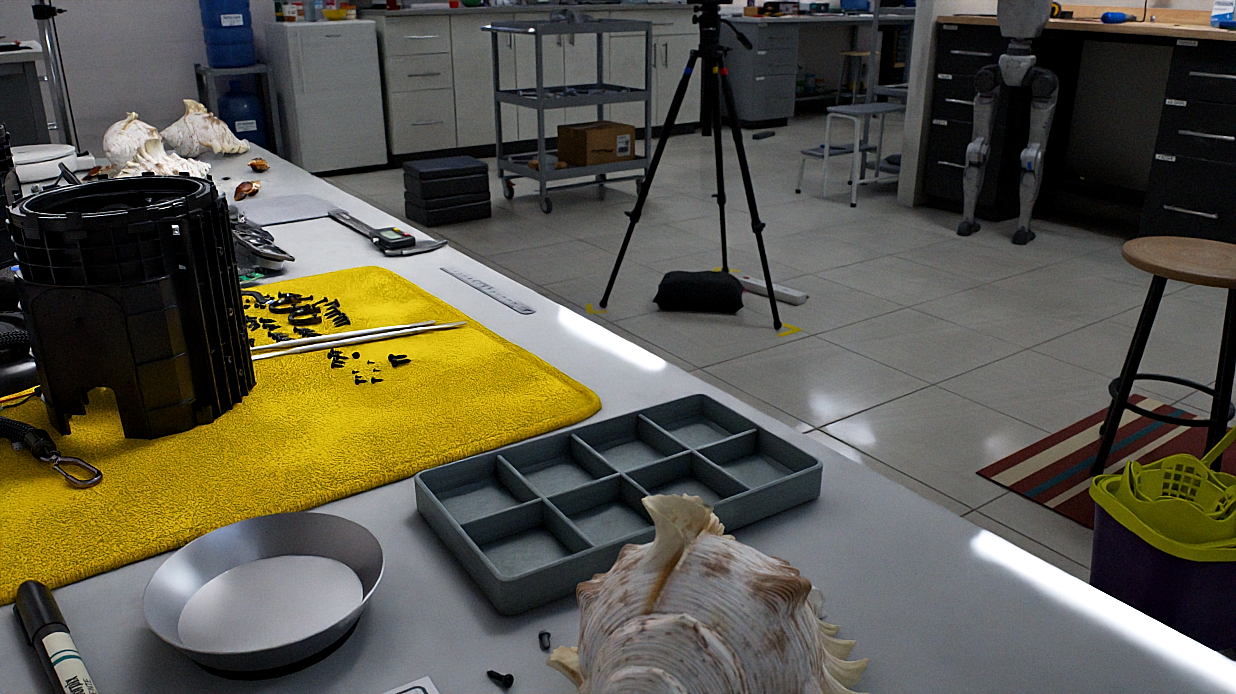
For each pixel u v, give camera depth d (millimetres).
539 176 4193
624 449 555
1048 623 405
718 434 572
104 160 1531
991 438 2159
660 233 3937
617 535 468
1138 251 1856
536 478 522
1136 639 393
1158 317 2942
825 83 7898
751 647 315
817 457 552
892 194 4664
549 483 517
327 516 445
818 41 7701
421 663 384
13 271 770
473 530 454
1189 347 2693
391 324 759
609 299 3122
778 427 590
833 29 7758
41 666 378
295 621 396
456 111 5408
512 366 674
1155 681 368
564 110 5825
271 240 982
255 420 591
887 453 2095
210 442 563
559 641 398
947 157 4203
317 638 367
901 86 4640
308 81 4891
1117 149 4080
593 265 3496
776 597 320
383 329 737
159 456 545
